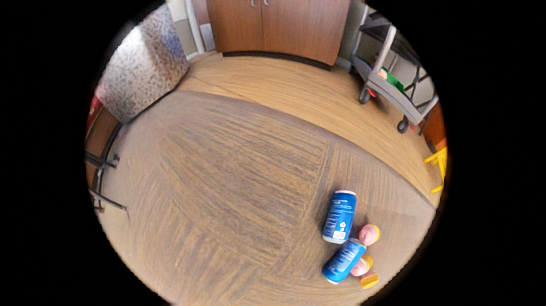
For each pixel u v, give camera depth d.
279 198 0.244
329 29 0.305
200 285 0.107
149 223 0.180
